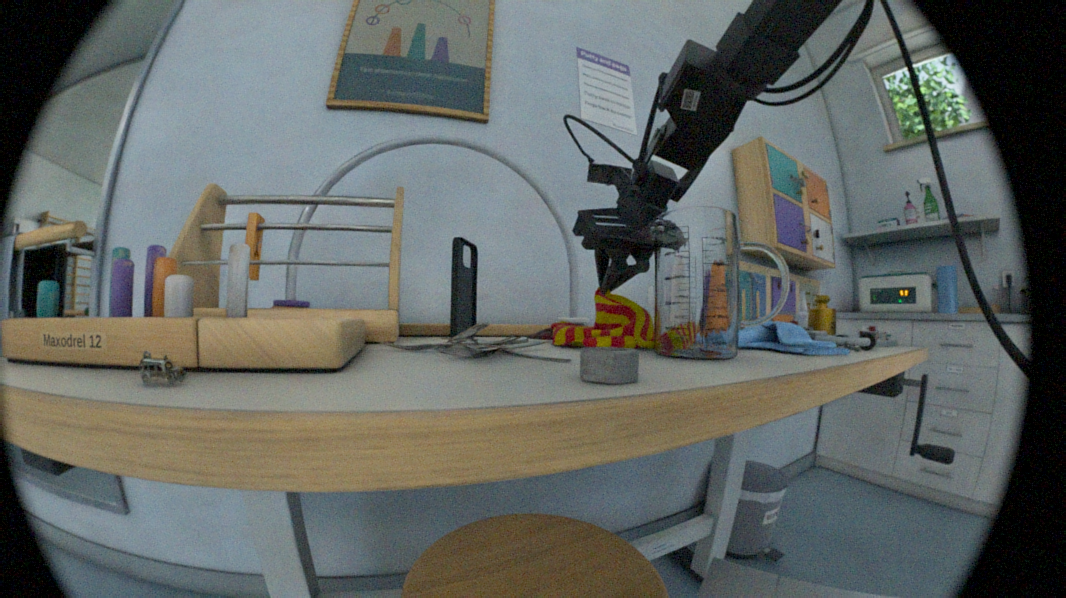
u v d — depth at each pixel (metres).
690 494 1.031
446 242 0.747
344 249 0.677
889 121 1.114
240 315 0.230
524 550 0.394
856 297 1.458
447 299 0.753
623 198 0.345
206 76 0.525
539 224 0.815
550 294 0.831
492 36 0.737
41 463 0.069
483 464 0.100
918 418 0.279
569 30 0.827
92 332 0.104
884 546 0.616
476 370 0.193
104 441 0.060
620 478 0.925
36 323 0.081
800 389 0.158
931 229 0.878
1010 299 0.501
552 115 0.817
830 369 0.182
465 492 0.780
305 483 0.083
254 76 0.571
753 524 0.793
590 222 0.325
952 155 0.714
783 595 0.148
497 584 0.328
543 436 0.106
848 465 1.165
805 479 1.227
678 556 0.834
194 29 0.483
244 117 0.577
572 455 0.110
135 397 0.078
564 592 0.313
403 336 0.554
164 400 0.082
